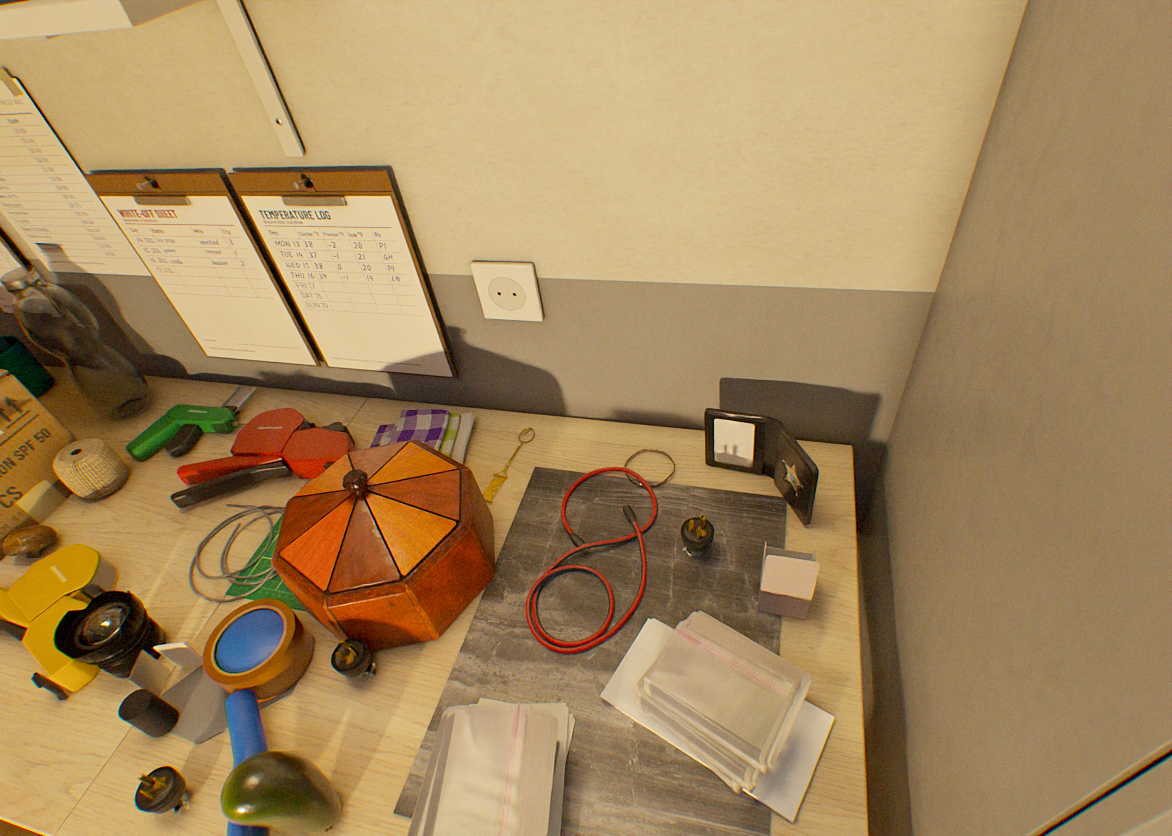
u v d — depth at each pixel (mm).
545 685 659
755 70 563
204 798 625
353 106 688
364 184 739
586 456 887
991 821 396
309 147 739
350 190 750
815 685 628
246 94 712
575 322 822
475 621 722
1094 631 304
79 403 1135
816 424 838
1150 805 255
